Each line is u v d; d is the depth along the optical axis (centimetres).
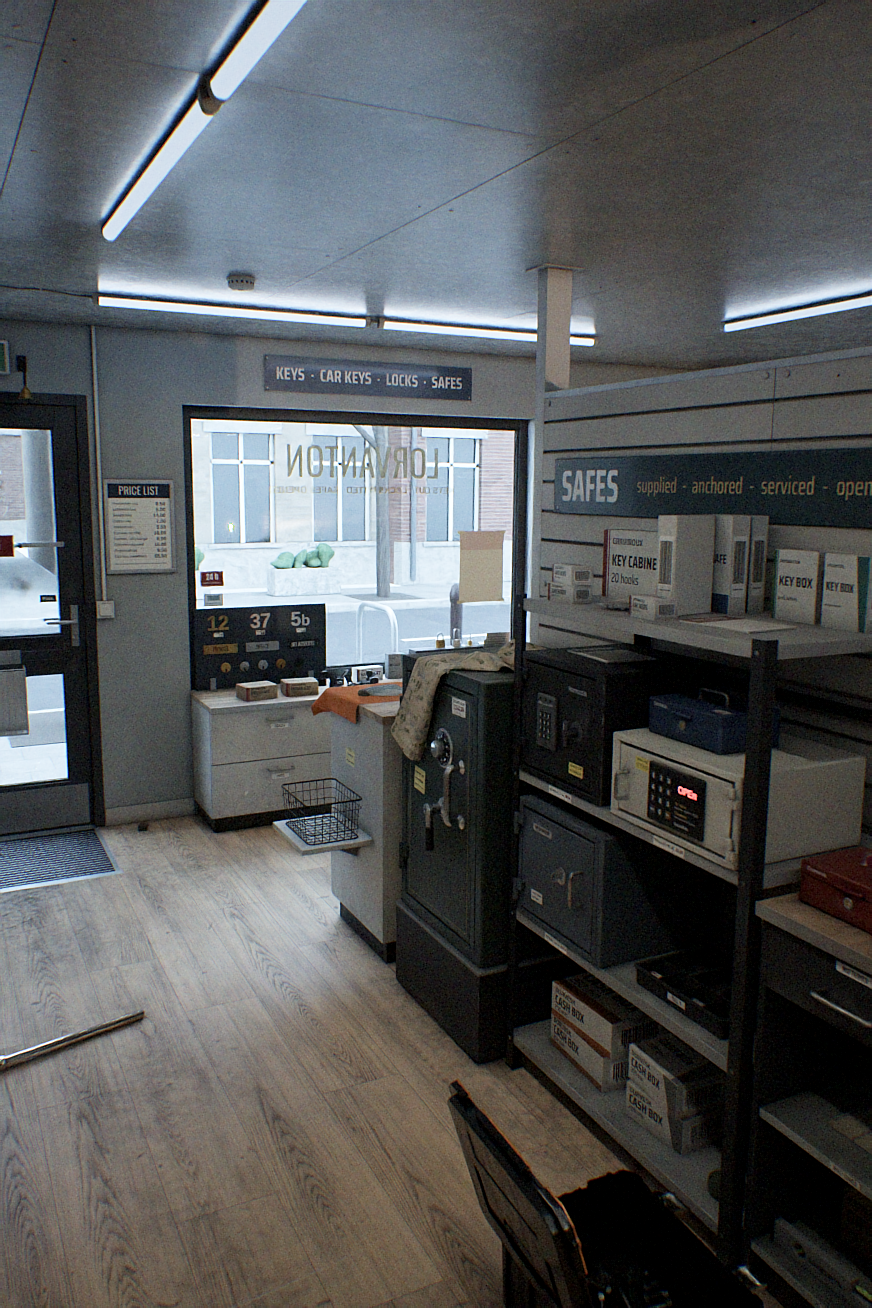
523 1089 291.0
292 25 164.1
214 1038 316.5
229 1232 234.4
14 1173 253.9
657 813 230.0
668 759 230.4
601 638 328.2
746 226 287.5
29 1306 212.9
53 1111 279.1
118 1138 267.8
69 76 185.3
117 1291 217.0
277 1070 299.5
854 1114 208.9
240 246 316.3
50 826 501.5
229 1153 262.1
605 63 177.8
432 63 178.4
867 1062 225.8
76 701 498.5
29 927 394.6
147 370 489.7
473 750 294.1
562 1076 278.3
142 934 389.2
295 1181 251.8
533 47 171.6
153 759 518.4
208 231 297.9
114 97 195.2
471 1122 192.1
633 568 276.3
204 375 502.1
